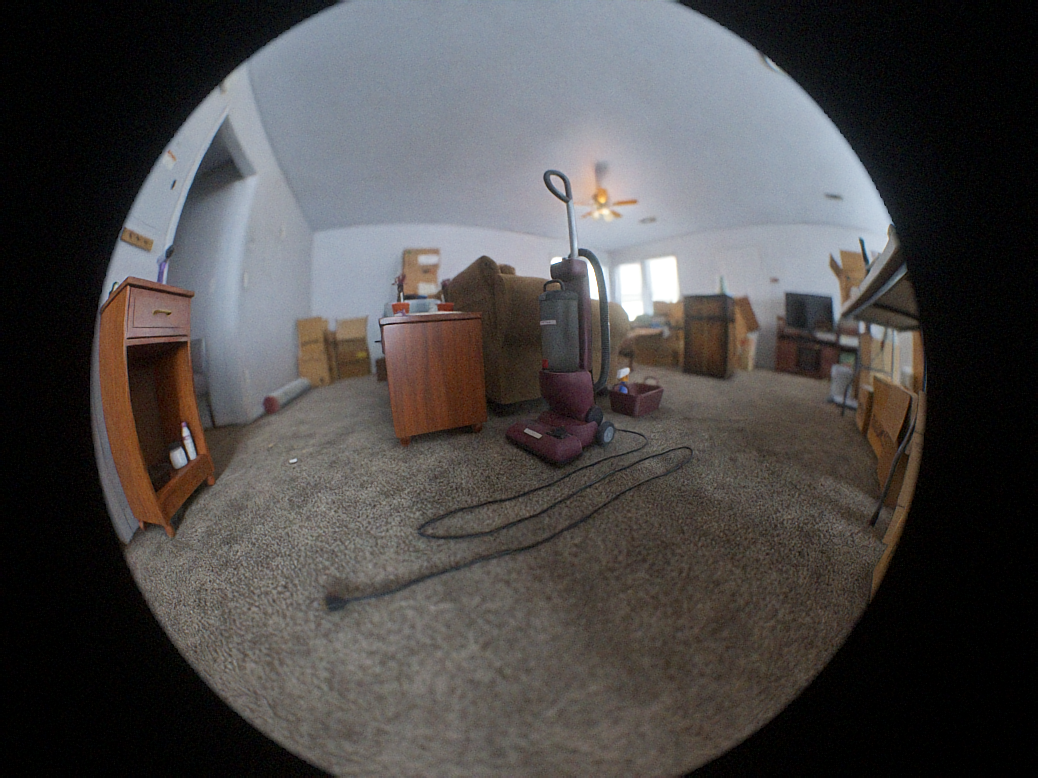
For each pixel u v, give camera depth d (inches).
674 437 37.79
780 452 25.02
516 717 5.63
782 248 81.09
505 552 18.53
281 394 66.66
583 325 37.15
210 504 16.18
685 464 29.24
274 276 70.58
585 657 9.22
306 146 44.56
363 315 142.81
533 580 15.90
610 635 10.25
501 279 44.80
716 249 128.33
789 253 77.46
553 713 5.63
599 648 9.63
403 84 33.74
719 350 78.86
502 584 15.79
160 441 12.54
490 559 18.20
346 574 14.88
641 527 19.97
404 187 98.16
